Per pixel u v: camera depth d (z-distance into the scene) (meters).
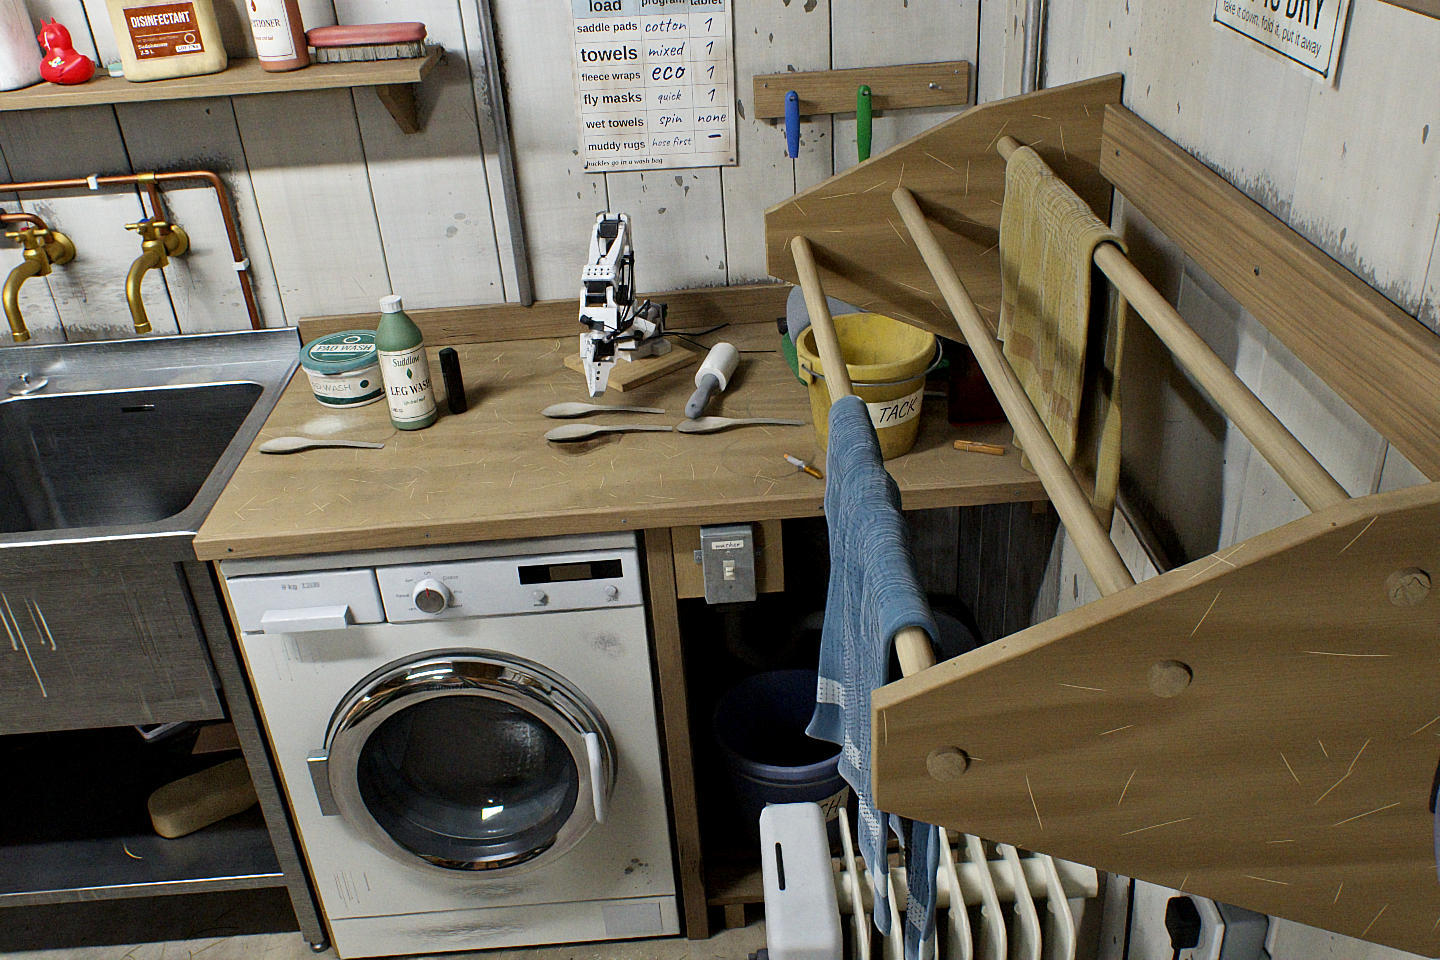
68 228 2.198
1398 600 0.663
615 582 1.836
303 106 2.110
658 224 2.232
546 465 1.883
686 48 2.079
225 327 2.298
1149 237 1.370
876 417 1.778
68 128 2.115
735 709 2.319
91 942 2.303
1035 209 1.268
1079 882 1.547
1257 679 0.693
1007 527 2.144
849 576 0.946
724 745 2.170
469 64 2.094
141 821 2.283
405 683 1.865
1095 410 1.250
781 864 1.542
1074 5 1.575
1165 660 0.684
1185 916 1.222
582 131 2.140
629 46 2.074
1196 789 0.732
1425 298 0.856
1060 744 0.711
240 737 2.000
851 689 1.009
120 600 1.845
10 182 2.156
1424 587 0.659
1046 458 0.887
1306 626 0.676
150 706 1.943
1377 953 0.986
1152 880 0.768
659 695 2.097
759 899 2.203
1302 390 1.041
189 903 2.369
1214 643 0.680
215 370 2.290
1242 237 1.085
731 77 2.105
